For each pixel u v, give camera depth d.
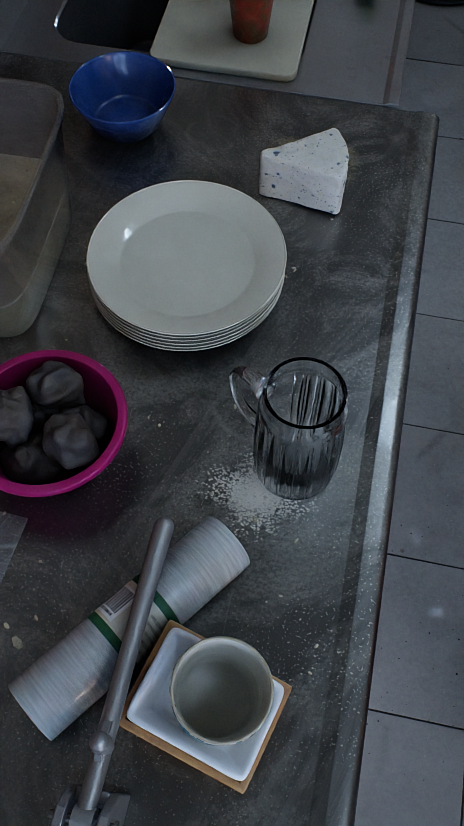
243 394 0.909
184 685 0.702
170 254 0.960
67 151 1.094
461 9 2.681
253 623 0.783
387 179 1.070
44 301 0.971
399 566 1.748
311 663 0.765
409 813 1.514
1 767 0.720
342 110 1.135
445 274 2.138
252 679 0.681
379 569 0.810
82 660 0.706
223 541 0.760
